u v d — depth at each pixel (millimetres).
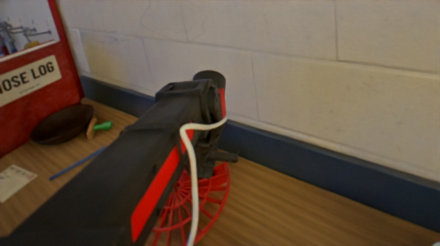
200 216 523
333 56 481
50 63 871
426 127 431
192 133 257
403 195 463
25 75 809
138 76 842
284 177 587
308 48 502
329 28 470
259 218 506
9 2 1188
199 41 651
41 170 692
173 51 715
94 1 853
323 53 489
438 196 432
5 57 800
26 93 811
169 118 230
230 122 654
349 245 444
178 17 667
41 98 847
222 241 473
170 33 701
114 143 193
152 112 250
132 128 211
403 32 409
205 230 447
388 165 484
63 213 126
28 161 730
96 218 120
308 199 531
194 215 194
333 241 453
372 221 477
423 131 435
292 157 573
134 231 142
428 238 441
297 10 492
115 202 132
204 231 446
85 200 133
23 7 1119
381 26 423
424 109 425
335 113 511
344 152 525
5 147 764
